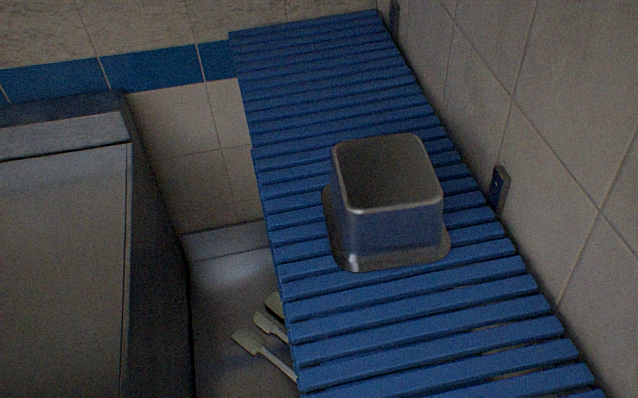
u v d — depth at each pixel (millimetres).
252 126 977
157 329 1157
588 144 595
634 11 501
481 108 829
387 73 1065
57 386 886
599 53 554
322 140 943
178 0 1171
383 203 703
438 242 761
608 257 600
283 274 759
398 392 642
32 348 933
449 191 852
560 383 642
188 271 1698
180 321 1443
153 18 1186
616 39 528
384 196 711
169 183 1503
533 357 664
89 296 995
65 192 1174
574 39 587
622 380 623
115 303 982
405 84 1046
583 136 601
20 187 1189
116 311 971
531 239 756
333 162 766
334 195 788
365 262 759
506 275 753
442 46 933
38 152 1250
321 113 993
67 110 1228
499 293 724
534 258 758
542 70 654
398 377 653
